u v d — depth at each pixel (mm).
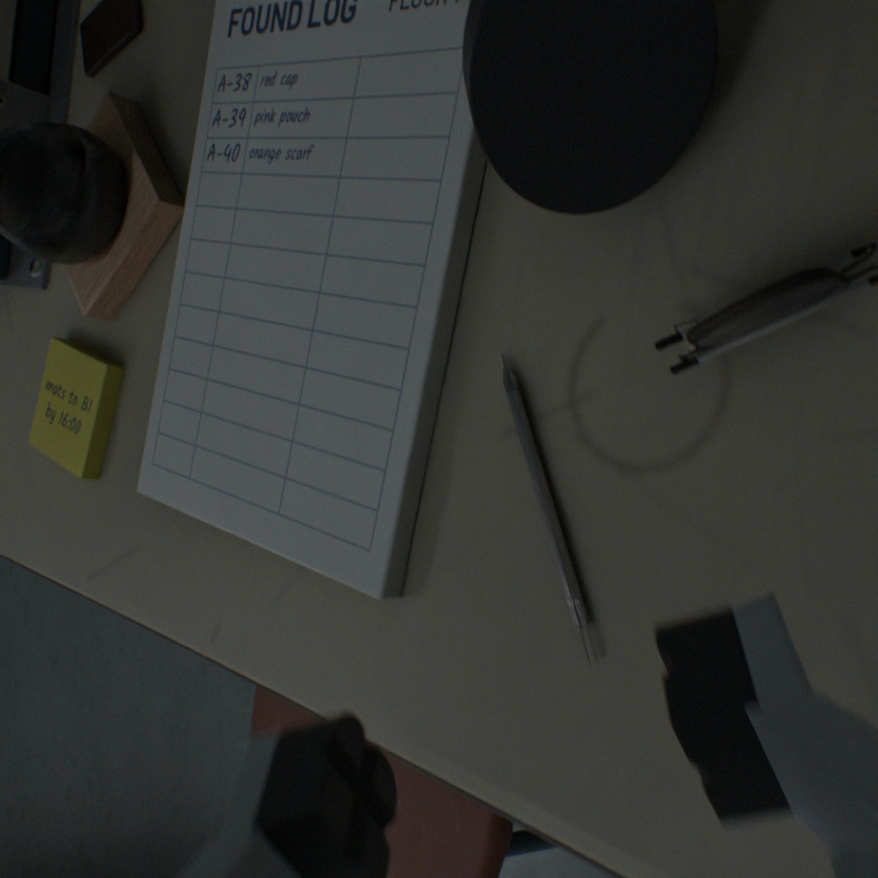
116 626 1975
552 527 369
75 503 622
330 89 462
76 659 2066
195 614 528
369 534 424
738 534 326
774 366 322
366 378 432
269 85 494
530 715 377
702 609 333
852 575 301
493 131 325
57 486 638
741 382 329
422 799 804
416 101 423
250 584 499
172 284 541
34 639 2191
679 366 329
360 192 443
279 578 484
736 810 107
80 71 653
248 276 495
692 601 335
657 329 352
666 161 337
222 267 511
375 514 422
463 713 399
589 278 373
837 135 315
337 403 444
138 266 578
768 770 103
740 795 105
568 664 367
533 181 339
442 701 407
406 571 426
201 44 561
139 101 602
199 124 533
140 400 580
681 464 341
